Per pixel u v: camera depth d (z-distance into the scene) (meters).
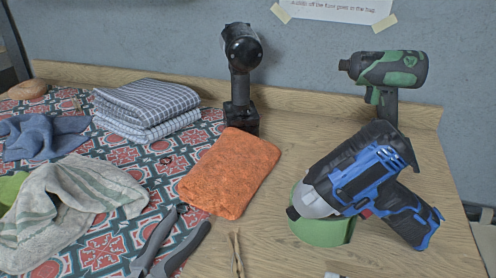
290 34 0.691
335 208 0.371
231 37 0.530
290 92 0.726
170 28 0.760
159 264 0.385
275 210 0.486
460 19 0.589
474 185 0.750
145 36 0.789
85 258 0.413
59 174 0.481
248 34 0.523
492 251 0.767
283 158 0.595
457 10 0.583
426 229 0.397
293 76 0.737
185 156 0.598
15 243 0.400
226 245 0.433
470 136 0.695
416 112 0.671
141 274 0.384
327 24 0.660
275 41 0.707
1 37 0.918
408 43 0.636
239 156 0.539
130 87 0.702
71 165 0.553
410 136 0.659
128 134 0.644
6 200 0.470
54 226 0.412
